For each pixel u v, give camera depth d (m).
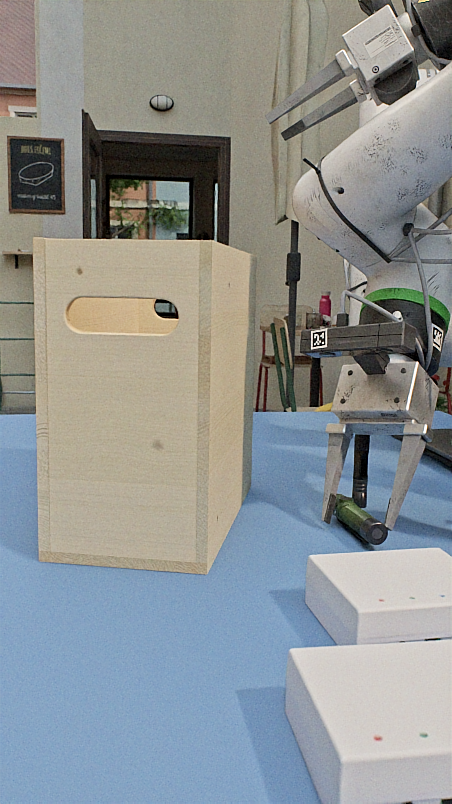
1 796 0.386
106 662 0.524
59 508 0.700
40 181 5.746
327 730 0.377
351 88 0.950
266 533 0.806
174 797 0.387
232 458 0.814
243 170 5.923
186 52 5.806
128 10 5.687
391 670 0.435
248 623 0.590
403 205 0.798
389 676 0.429
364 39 0.861
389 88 0.878
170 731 0.445
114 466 0.686
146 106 5.812
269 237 5.856
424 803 0.365
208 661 0.529
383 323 0.767
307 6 3.407
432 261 0.816
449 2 0.828
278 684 0.500
